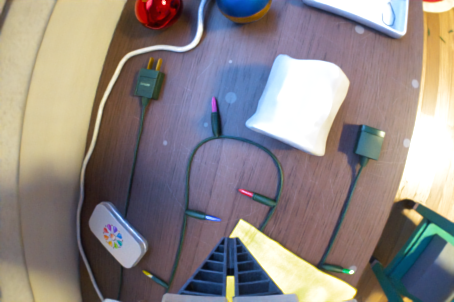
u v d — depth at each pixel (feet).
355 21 0.749
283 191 0.845
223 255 0.425
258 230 0.859
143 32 0.957
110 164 1.020
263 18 0.833
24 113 0.692
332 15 0.770
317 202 0.818
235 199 0.888
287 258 0.840
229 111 0.880
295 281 0.837
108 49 1.048
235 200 0.888
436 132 2.698
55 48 0.743
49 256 0.932
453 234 1.582
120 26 0.988
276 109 0.625
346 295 0.779
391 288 2.036
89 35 0.894
